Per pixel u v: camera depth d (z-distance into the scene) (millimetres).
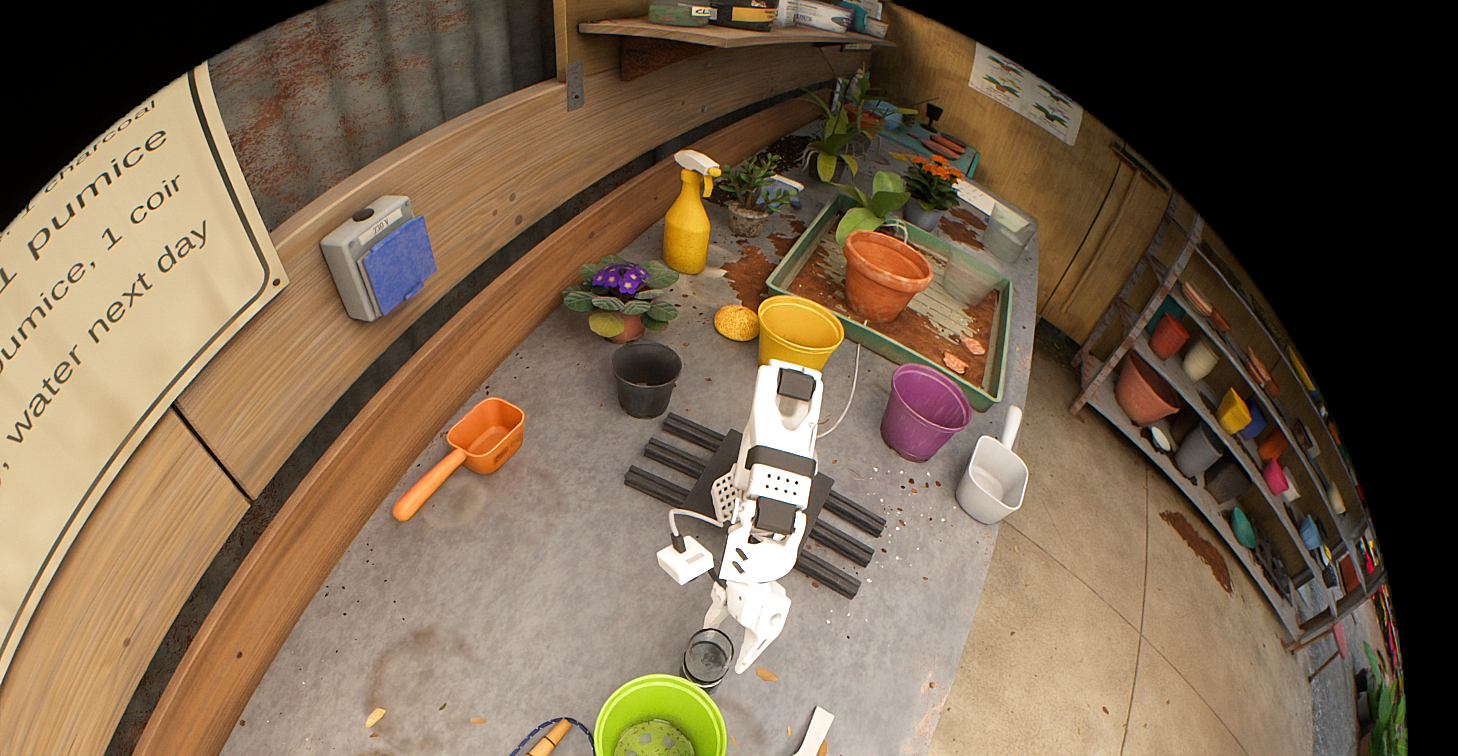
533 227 835
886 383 817
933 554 758
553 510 765
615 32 347
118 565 445
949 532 765
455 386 755
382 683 724
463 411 799
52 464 300
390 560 754
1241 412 1082
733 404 800
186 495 485
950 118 1096
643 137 688
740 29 347
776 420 514
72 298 212
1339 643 1218
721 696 719
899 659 729
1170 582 1712
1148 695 1621
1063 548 1717
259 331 439
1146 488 1795
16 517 289
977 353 831
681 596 742
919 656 730
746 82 722
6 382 203
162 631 548
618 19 348
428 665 727
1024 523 1730
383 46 274
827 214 882
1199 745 1588
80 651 444
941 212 849
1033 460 1787
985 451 749
